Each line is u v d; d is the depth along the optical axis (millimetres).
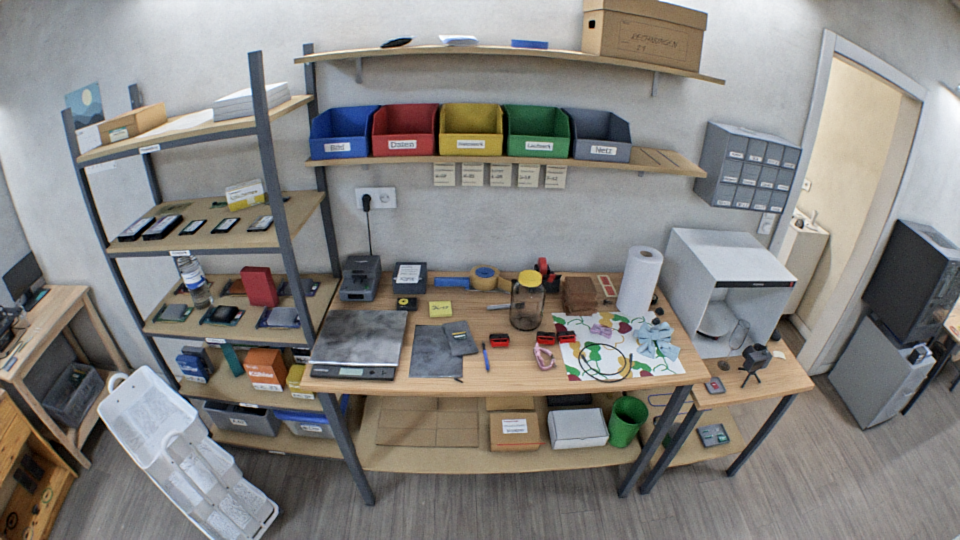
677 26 934
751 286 1240
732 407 2109
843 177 2144
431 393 1117
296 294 1174
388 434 1631
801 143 1350
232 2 990
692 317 1369
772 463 1741
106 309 1702
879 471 1515
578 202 1509
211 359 1644
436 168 1390
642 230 1585
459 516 1611
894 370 1608
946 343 2112
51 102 1004
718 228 1588
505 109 1198
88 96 1048
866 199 1937
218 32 1043
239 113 920
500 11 1109
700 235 1486
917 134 1239
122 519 1234
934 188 1431
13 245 1255
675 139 1366
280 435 1759
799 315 2710
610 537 1512
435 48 962
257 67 791
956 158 1294
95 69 993
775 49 1132
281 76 1174
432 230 1553
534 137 1125
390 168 1402
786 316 2805
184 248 1057
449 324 1354
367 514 1581
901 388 1556
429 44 1163
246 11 1019
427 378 1150
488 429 1690
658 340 1278
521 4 1097
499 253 1623
